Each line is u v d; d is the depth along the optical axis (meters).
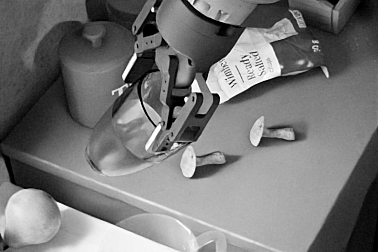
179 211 1.289
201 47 0.900
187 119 0.920
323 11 1.485
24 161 1.386
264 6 0.852
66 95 1.395
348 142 1.353
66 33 1.376
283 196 1.296
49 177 1.401
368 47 1.480
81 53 1.339
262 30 1.456
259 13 0.860
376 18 1.524
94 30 1.331
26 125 1.409
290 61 1.414
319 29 1.513
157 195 1.309
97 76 1.325
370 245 1.710
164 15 0.907
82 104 1.367
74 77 1.336
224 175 1.326
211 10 0.858
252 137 1.347
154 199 1.305
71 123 1.407
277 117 1.393
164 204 1.298
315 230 1.255
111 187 1.324
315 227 1.258
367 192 1.547
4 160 1.447
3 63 1.369
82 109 1.374
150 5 0.985
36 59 1.441
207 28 0.884
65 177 1.361
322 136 1.364
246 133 1.375
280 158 1.341
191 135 0.944
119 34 1.362
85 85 1.338
